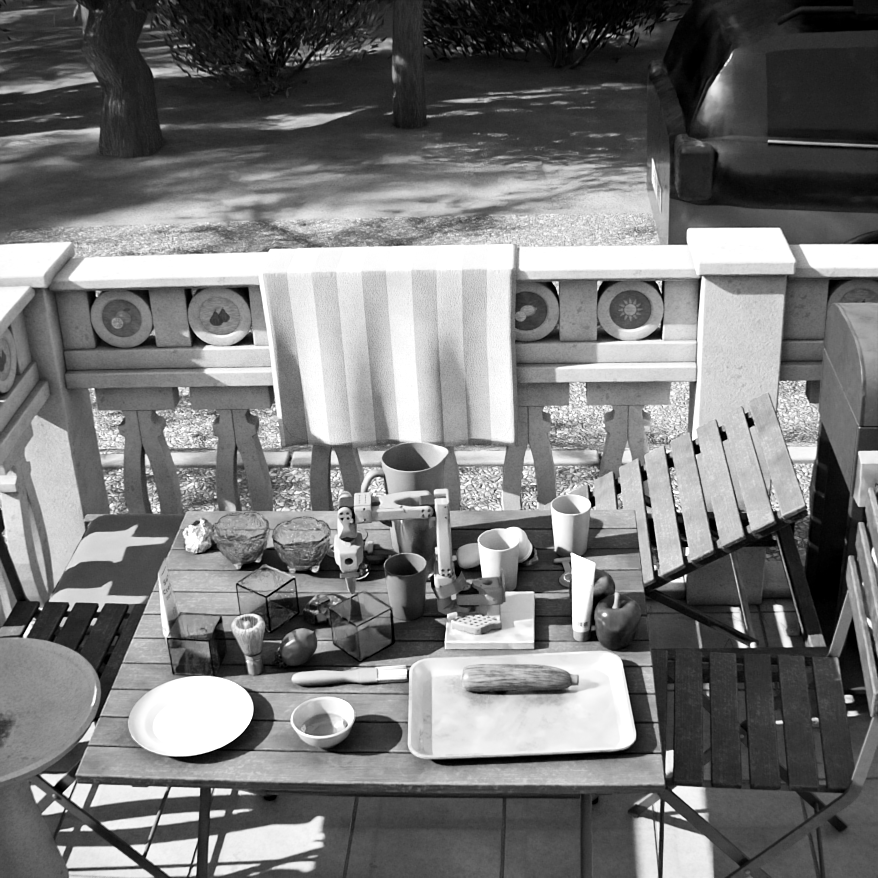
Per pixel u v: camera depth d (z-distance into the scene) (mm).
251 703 2226
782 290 3281
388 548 2670
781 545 3461
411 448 2643
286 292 3385
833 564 3482
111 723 2221
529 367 3456
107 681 2758
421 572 2412
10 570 2999
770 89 5704
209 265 3442
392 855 2933
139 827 3033
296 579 2585
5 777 2219
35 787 3159
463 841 2963
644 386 3501
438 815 3039
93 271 3448
